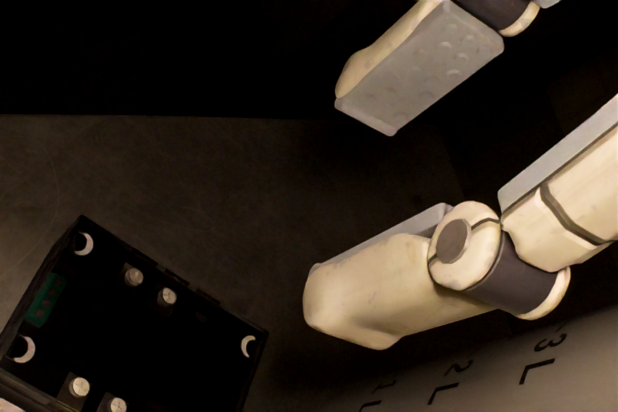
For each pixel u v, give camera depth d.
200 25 1.658
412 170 0.471
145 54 1.508
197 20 1.658
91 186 0.308
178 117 0.358
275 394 0.327
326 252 0.387
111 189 0.314
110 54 1.444
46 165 0.296
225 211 0.353
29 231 0.279
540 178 0.072
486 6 0.109
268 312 0.344
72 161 0.306
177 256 0.323
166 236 0.324
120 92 1.423
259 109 1.065
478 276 0.077
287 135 0.405
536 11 0.110
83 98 1.356
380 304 0.094
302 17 1.664
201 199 0.346
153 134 0.342
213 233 0.342
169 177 0.338
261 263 0.354
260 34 1.789
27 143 0.294
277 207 0.377
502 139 0.949
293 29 1.695
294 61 0.996
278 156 0.393
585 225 0.071
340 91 0.133
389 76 0.124
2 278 0.263
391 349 0.389
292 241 0.374
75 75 1.364
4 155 0.284
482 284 0.078
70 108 1.326
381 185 0.442
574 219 0.071
